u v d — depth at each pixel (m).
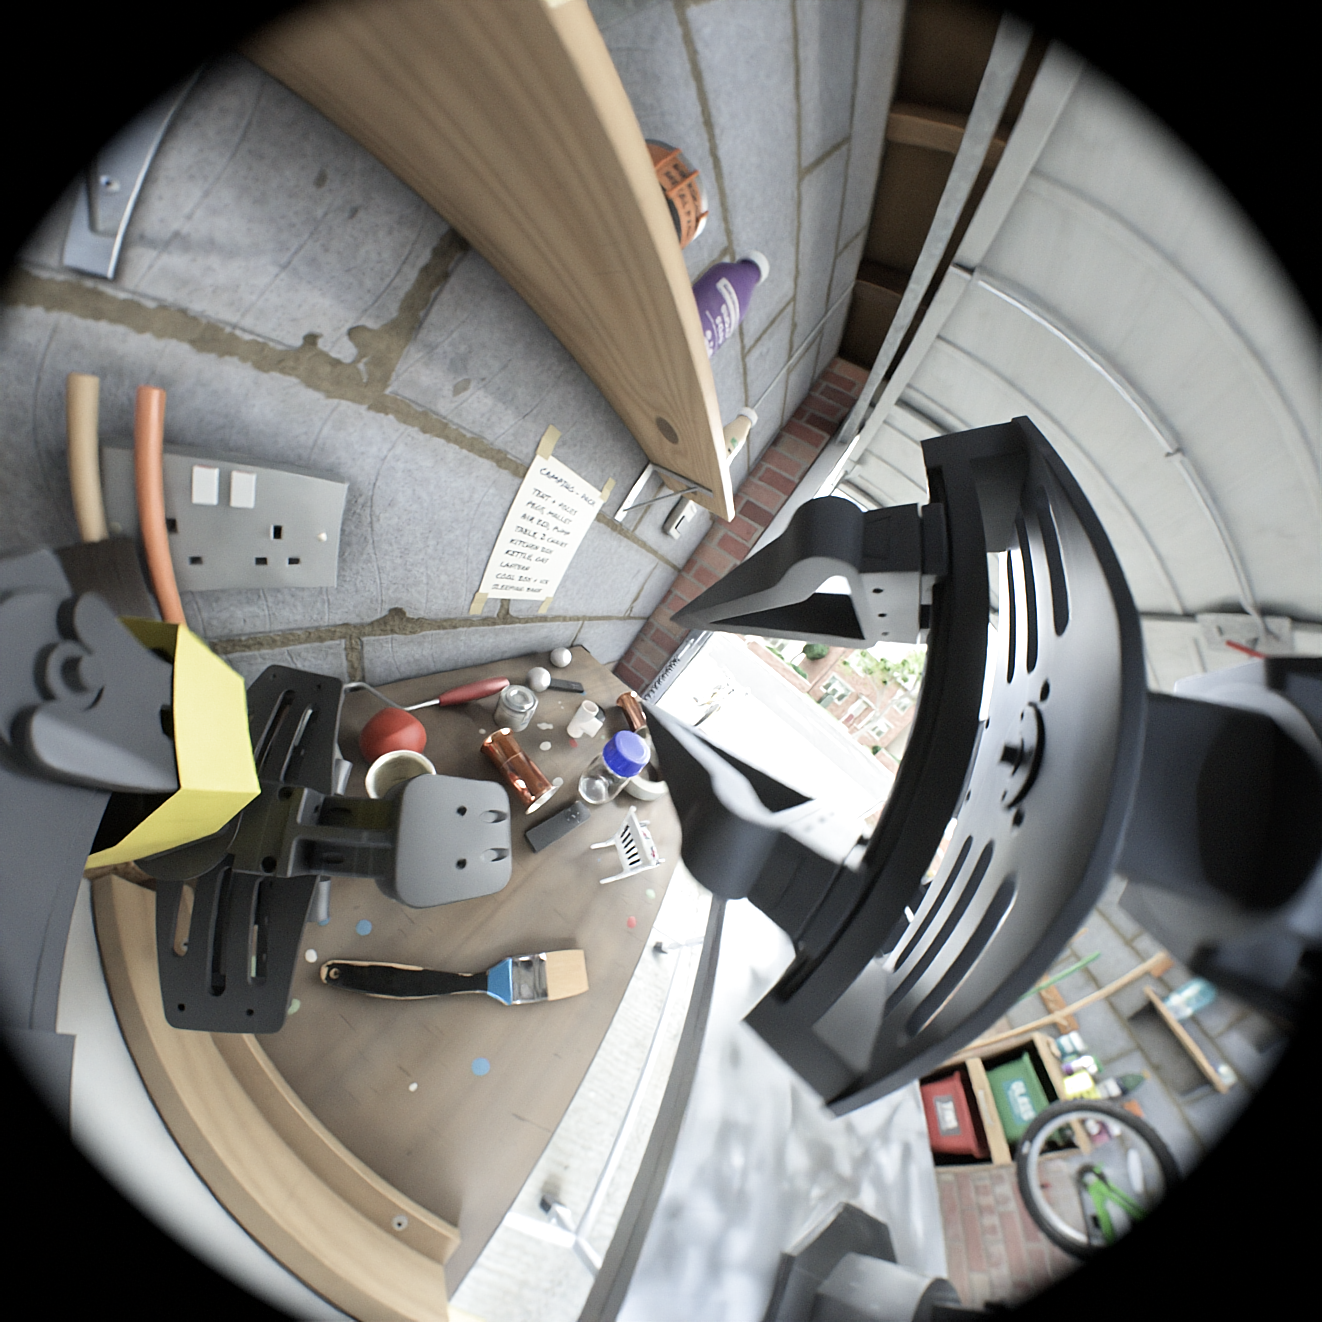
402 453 0.131
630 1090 0.252
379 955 0.075
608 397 0.222
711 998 0.141
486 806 0.086
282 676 0.063
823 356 0.460
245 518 0.054
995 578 0.590
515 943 0.134
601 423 0.255
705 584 0.884
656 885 0.245
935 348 0.210
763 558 0.067
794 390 0.517
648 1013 0.494
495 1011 0.085
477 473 0.195
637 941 0.180
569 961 0.137
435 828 0.064
